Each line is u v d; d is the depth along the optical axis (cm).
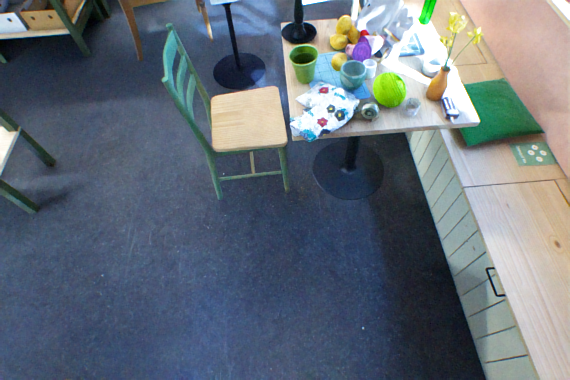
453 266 160.5
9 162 213.6
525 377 115.3
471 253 143.5
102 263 176.7
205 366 150.2
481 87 160.7
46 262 178.0
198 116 229.3
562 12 133.1
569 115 139.4
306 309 161.5
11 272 175.7
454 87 131.7
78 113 234.2
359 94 130.8
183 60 148.3
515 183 142.1
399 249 175.7
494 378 133.9
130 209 193.1
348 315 159.5
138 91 243.9
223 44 269.3
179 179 202.8
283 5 295.2
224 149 156.9
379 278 168.2
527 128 149.8
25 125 229.8
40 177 206.8
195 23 285.2
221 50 265.4
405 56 142.1
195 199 195.2
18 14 242.6
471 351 150.0
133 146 217.3
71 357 153.8
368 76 134.8
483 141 149.3
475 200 138.4
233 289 167.6
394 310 160.1
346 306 161.7
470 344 151.5
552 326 112.8
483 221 133.4
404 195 192.4
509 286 120.0
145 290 168.7
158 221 188.5
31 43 277.6
